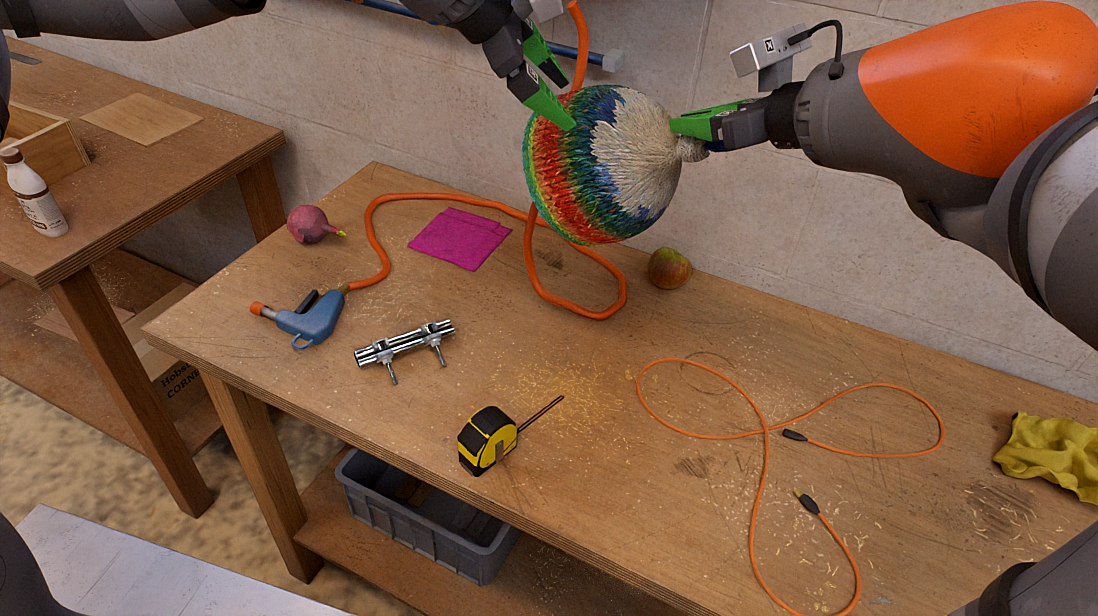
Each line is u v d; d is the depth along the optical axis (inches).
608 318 45.28
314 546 60.16
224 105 65.08
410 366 41.46
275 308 44.63
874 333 45.31
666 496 35.65
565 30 44.38
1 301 80.65
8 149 45.51
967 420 40.26
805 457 37.83
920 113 20.04
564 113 28.64
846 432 39.22
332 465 66.22
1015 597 11.23
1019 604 11.03
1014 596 11.27
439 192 54.27
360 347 42.43
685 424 39.13
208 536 69.54
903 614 31.71
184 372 68.09
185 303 44.62
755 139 25.57
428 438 37.67
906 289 44.23
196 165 56.51
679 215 48.82
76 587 33.63
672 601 32.61
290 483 57.40
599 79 45.34
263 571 67.13
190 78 65.01
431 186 55.78
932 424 39.93
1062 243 14.18
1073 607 10.10
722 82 41.67
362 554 59.80
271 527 60.54
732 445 38.20
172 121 61.06
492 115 51.17
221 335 42.68
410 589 57.74
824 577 32.83
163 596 33.46
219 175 56.73
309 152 63.46
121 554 34.91
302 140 62.90
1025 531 35.13
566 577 59.06
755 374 42.18
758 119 25.32
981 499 36.39
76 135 54.13
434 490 64.56
